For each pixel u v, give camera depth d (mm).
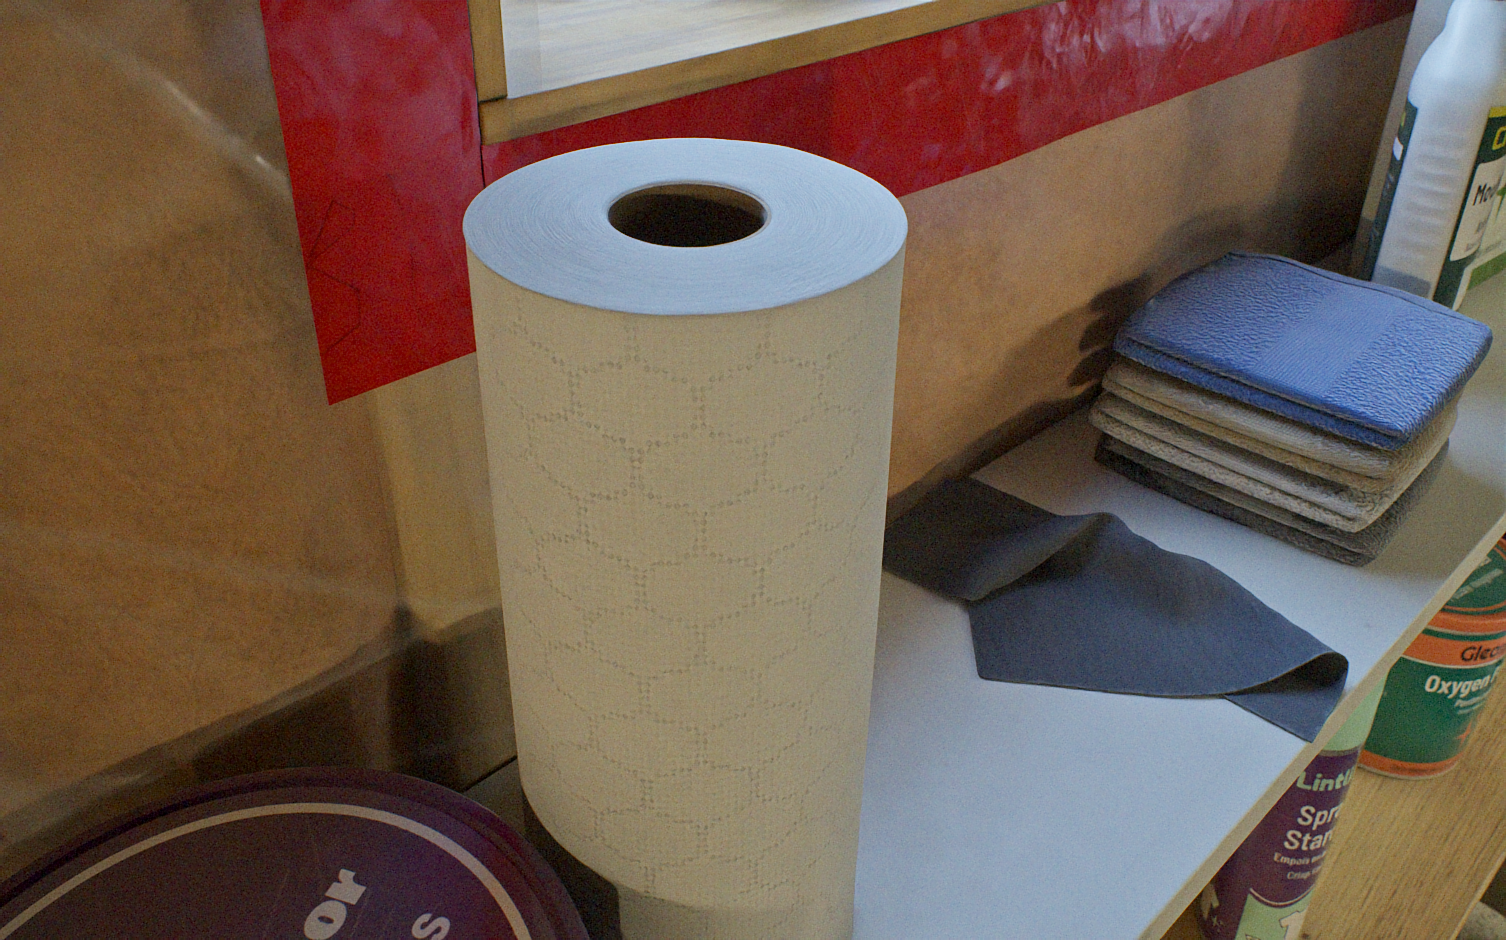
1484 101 636
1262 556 582
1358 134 889
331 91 322
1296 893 758
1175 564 538
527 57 398
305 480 369
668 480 264
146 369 322
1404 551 587
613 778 309
